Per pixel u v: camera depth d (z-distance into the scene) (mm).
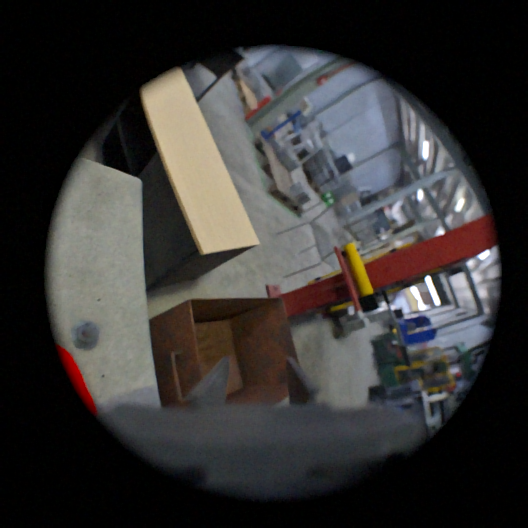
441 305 16291
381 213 15090
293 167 3296
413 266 1171
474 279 8435
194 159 732
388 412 57
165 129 650
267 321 1096
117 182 247
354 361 3044
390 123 8994
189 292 1098
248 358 1147
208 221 678
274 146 3395
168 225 660
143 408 57
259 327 1123
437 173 5400
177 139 687
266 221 2238
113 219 229
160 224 679
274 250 2142
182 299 1046
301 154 5404
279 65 6624
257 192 2324
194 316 923
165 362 653
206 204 700
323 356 2194
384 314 3143
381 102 7731
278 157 3089
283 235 2498
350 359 2917
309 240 3346
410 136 8906
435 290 16681
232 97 2925
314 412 61
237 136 2464
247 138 2735
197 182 701
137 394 186
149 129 836
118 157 861
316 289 1514
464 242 1018
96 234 206
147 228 719
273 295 1743
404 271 1198
